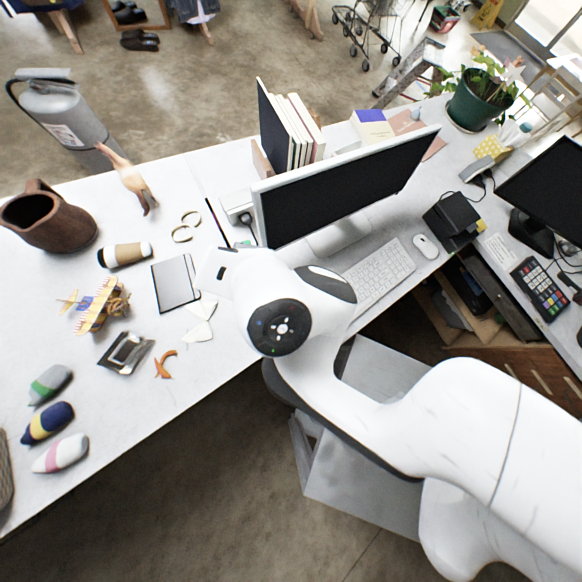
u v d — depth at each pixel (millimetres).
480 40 4578
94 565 966
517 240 1173
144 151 1801
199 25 2523
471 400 244
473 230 958
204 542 1064
